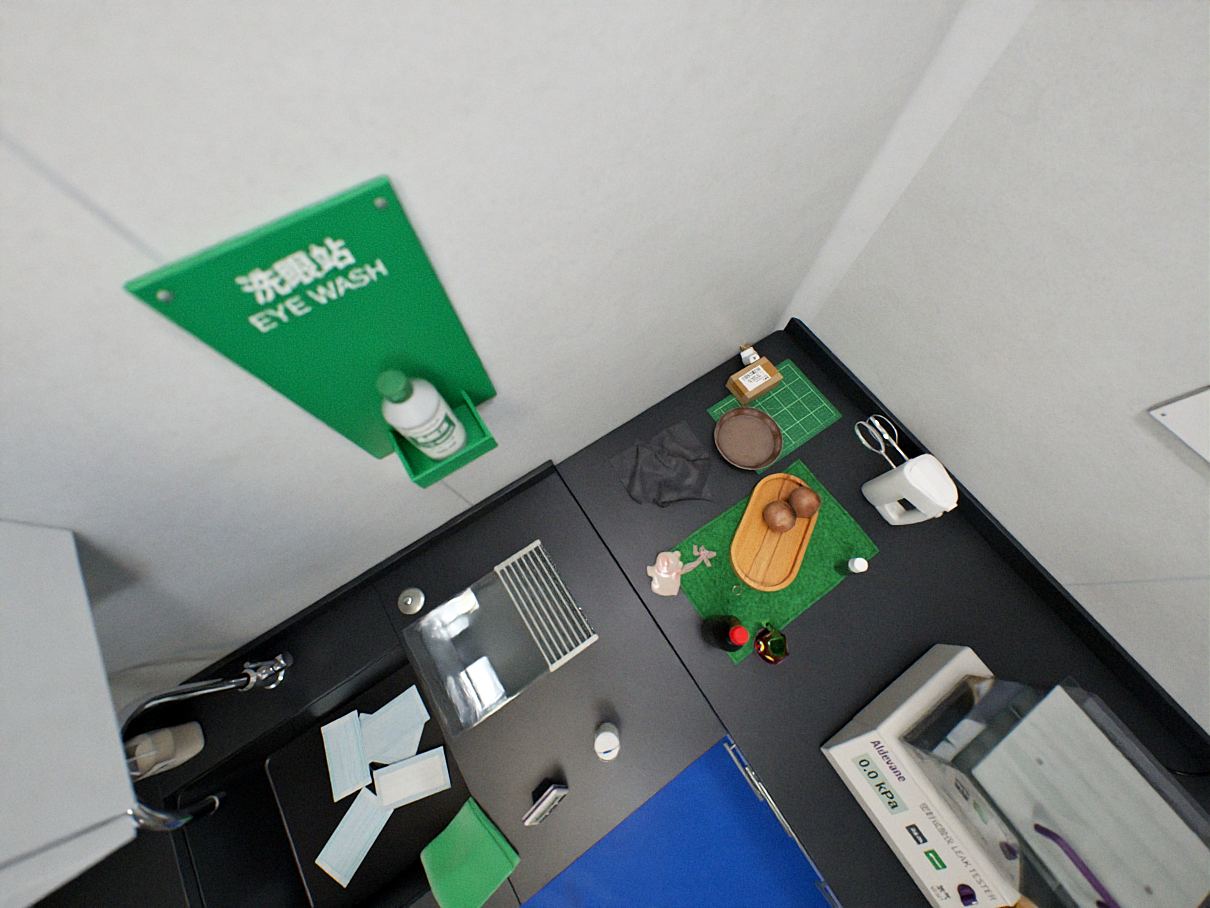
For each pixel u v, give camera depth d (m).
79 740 0.349
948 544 1.044
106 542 0.479
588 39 0.346
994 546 1.034
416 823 1.054
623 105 0.410
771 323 1.189
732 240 0.720
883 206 0.853
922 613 0.989
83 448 0.379
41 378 0.320
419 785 1.075
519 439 0.869
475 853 0.823
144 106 0.243
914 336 0.943
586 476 1.099
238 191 0.297
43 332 0.299
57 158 0.240
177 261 0.307
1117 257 0.618
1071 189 0.621
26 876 0.287
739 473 1.104
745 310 1.003
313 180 0.317
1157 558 0.774
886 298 0.952
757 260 0.832
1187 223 0.549
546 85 0.356
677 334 0.896
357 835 1.042
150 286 0.304
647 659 0.953
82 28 0.212
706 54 0.417
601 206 0.496
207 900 0.832
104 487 0.422
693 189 0.563
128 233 0.282
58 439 0.361
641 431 1.143
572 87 0.369
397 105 0.309
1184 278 0.576
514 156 0.389
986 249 0.746
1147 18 0.496
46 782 0.318
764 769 0.883
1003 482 0.947
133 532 0.489
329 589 0.930
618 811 0.857
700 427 1.148
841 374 1.157
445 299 0.463
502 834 0.843
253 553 0.658
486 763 0.884
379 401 0.532
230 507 0.547
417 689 1.154
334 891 1.008
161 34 0.227
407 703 1.137
